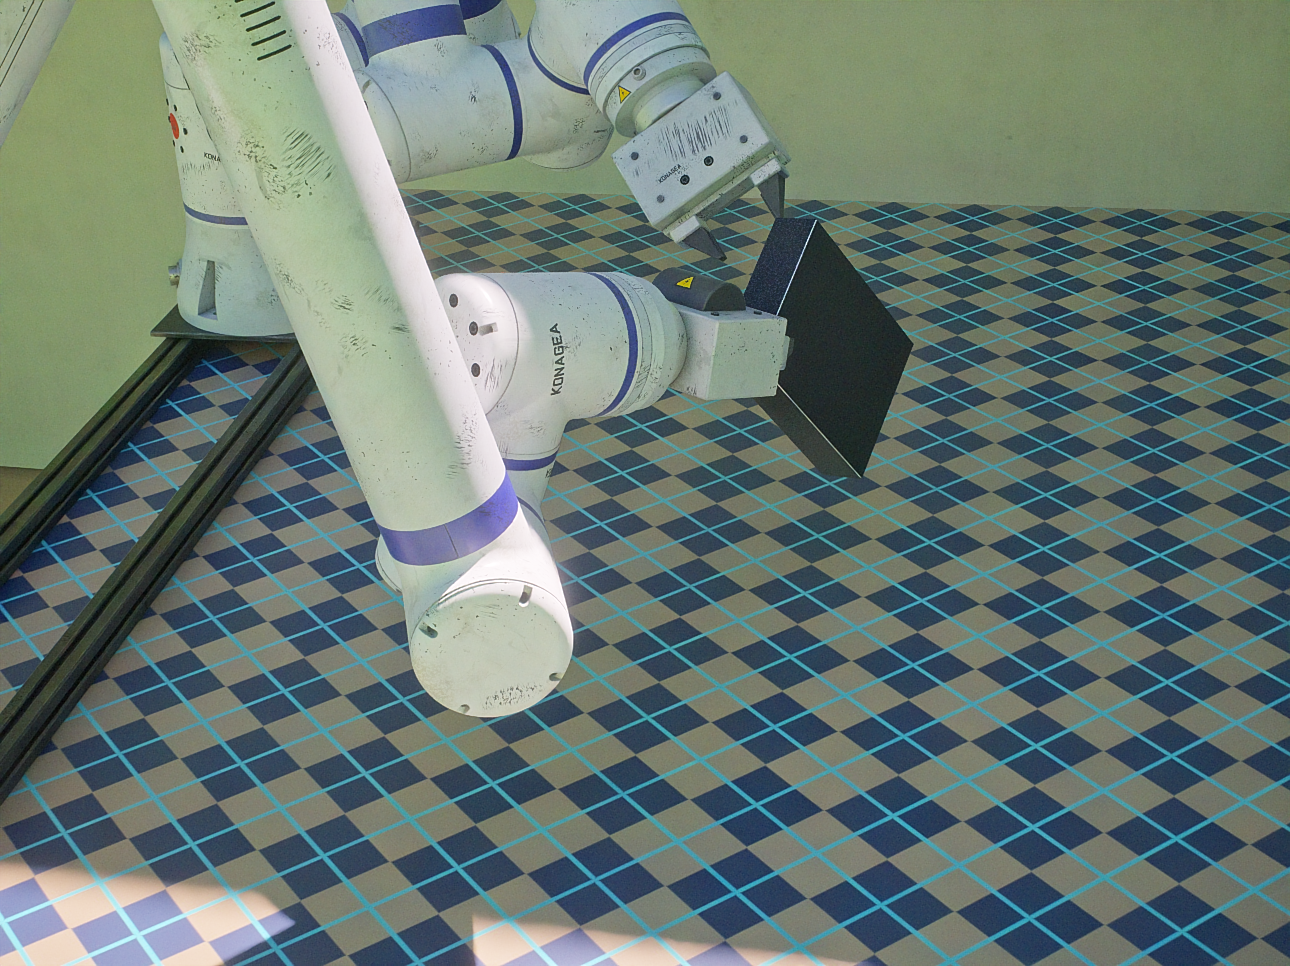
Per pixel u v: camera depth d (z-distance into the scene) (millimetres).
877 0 2934
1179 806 1401
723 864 1366
